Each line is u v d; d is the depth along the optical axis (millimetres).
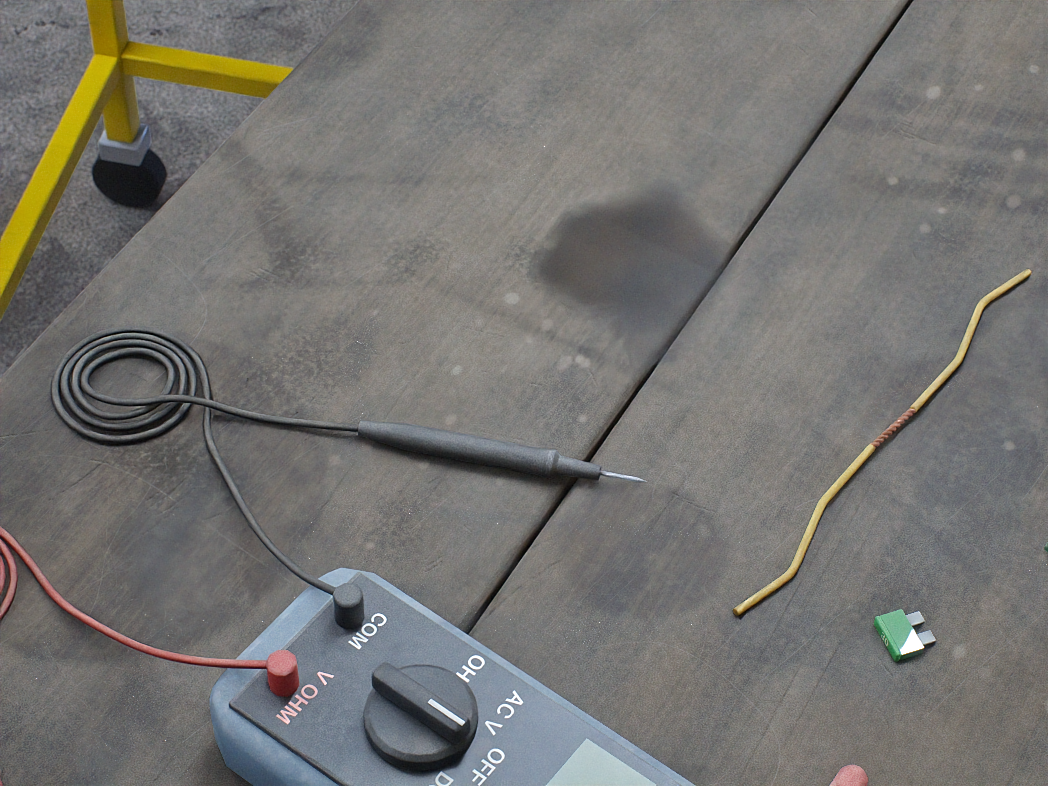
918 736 848
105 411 928
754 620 880
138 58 2108
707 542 903
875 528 910
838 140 1054
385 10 1103
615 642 871
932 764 841
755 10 1112
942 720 853
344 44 1087
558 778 785
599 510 912
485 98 1065
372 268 993
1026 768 841
